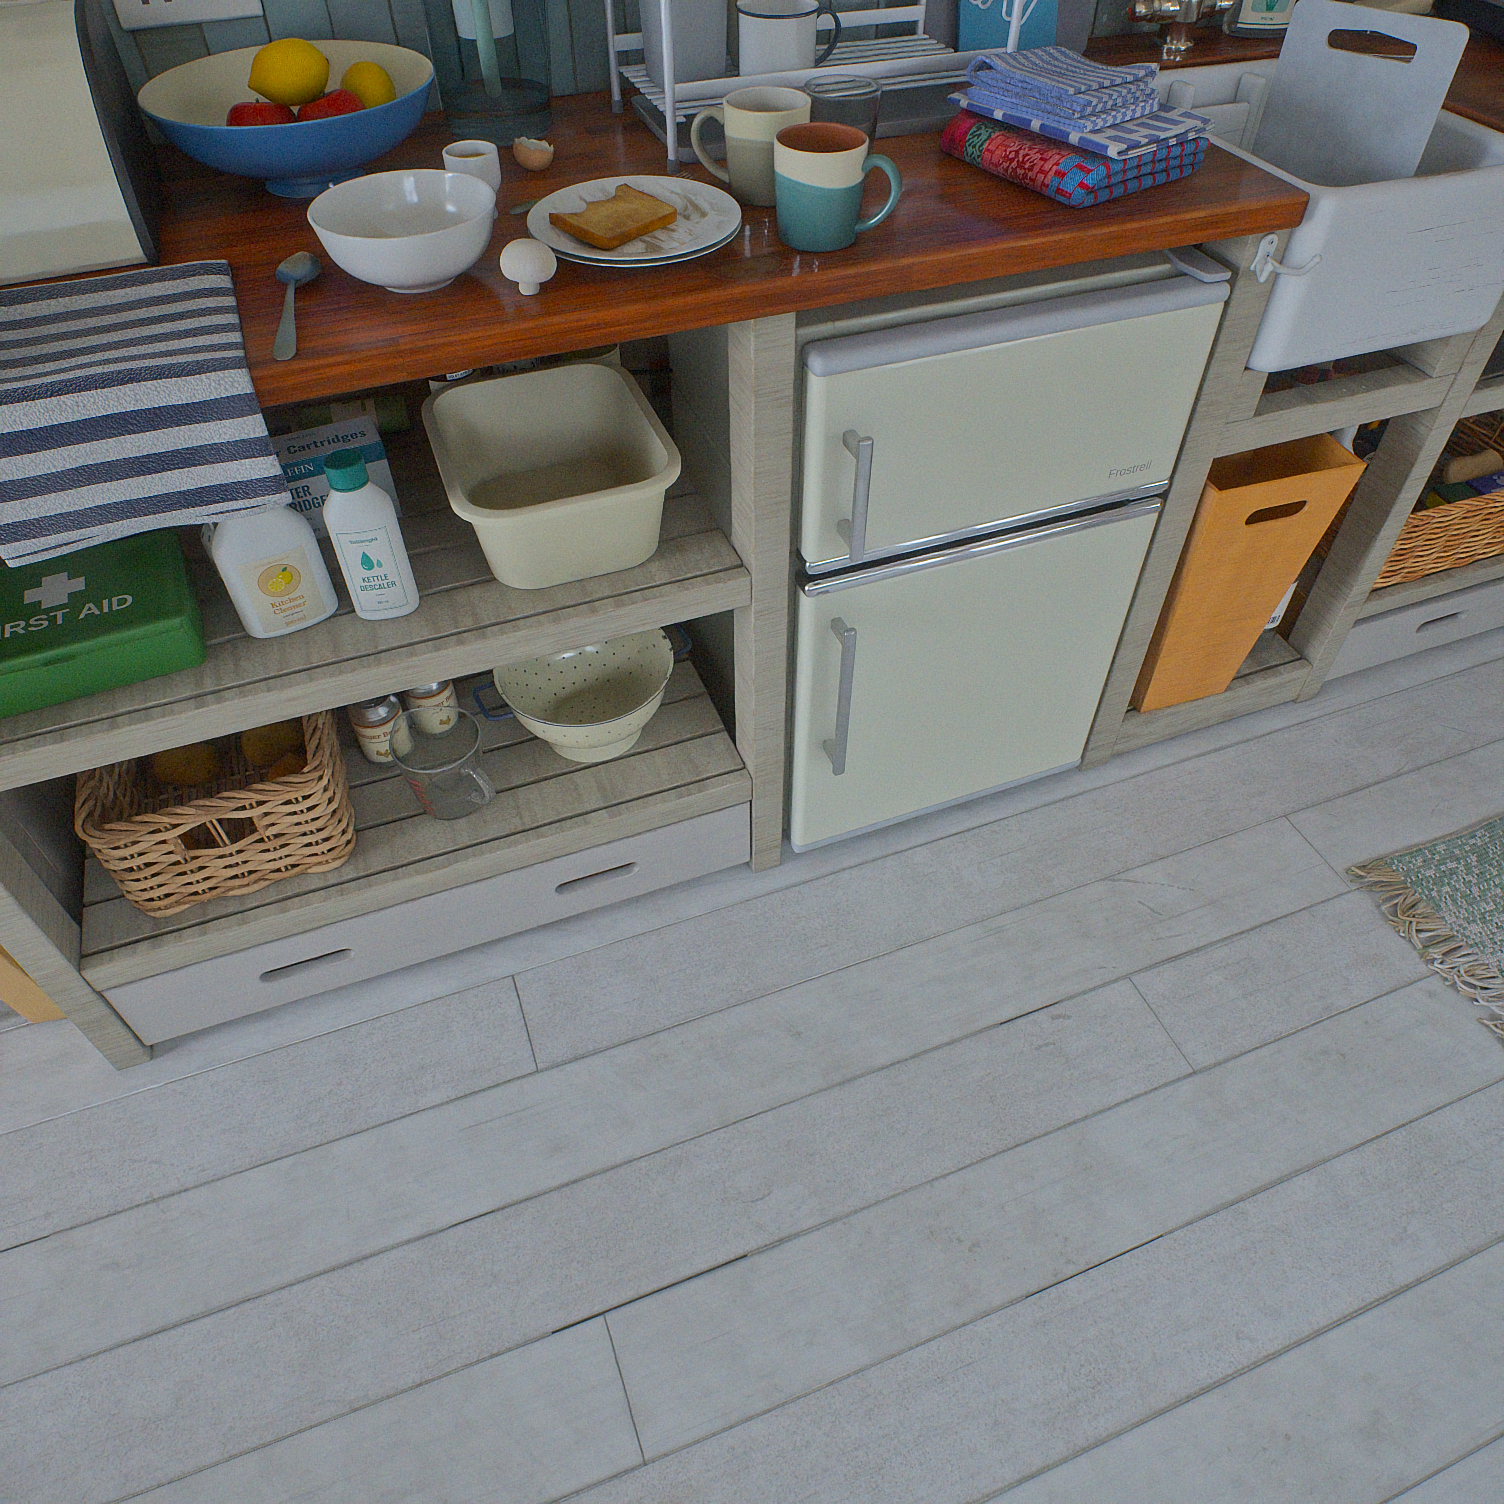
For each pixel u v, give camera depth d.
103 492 0.858
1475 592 1.852
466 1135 1.350
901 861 1.644
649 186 1.061
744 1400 1.150
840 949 1.537
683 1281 1.241
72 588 1.103
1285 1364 1.171
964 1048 1.433
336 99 1.057
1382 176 1.259
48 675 1.053
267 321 0.914
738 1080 1.402
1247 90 1.448
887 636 1.346
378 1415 1.138
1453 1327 1.195
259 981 1.391
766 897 1.599
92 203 0.948
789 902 1.593
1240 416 1.331
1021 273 1.162
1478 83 1.396
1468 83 1.395
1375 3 1.536
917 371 1.089
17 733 1.052
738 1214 1.285
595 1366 1.172
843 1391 1.156
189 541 1.266
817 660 1.330
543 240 0.964
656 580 1.215
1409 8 1.527
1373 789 1.743
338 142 1.013
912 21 1.417
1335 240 1.161
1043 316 1.105
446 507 1.319
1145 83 1.092
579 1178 1.315
